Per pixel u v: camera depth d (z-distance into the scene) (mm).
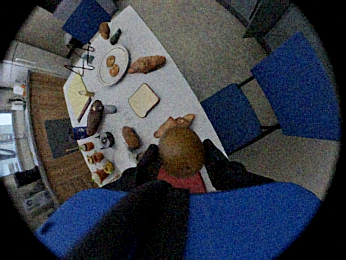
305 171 241
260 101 794
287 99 241
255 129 474
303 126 210
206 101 547
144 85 333
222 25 808
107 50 372
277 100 287
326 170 153
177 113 320
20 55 628
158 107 338
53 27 932
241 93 482
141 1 1053
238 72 834
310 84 142
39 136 836
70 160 1111
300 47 122
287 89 225
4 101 614
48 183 701
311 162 242
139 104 345
